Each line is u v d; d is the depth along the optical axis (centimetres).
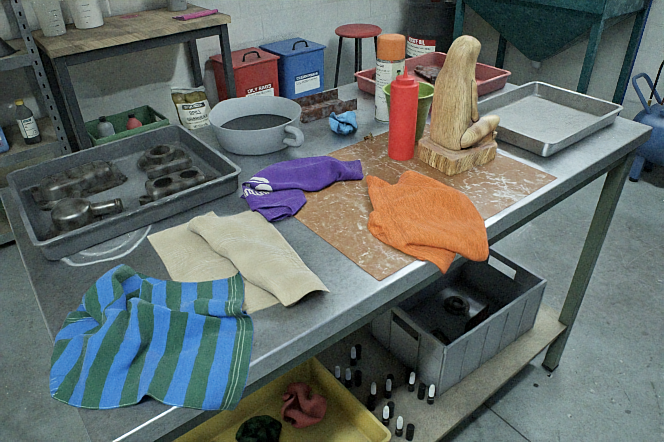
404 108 94.6
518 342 144.4
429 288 157.9
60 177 92.2
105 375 56.2
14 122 238.2
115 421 52.6
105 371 56.5
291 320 64.8
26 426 149.1
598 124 109.1
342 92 137.0
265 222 83.8
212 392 55.9
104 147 102.3
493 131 97.9
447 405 127.5
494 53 345.3
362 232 80.6
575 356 166.2
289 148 108.0
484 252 76.7
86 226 76.7
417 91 93.9
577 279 139.9
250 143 102.9
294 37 316.9
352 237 79.5
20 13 187.8
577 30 240.8
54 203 89.5
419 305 157.8
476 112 92.1
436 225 78.8
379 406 128.1
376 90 115.0
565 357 166.0
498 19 276.3
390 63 109.0
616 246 216.2
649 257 209.0
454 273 163.2
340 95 135.0
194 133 116.5
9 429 148.2
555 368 161.3
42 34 216.7
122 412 53.6
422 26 329.0
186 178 90.9
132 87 267.3
